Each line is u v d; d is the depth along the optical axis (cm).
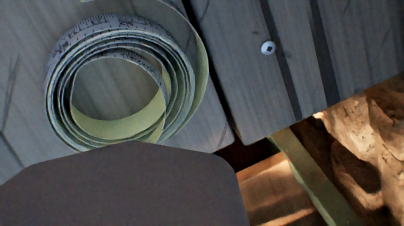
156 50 21.4
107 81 23.1
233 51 24.1
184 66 23.0
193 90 22.9
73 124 22.4
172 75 23.0
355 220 64.1
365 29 25.6
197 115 25.3
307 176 71.5
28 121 23.0
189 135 25.8
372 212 73.7
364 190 71.6
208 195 5.9
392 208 63.5
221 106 25.5
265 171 75.1
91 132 22.6
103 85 23.2
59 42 21.3
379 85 57.3
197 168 7.1
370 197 72.1
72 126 22.1
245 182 75.0
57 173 6.2
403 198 58.3
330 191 68.5
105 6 21.5
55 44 21.5
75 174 6.3
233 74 24.7
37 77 22.1
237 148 118.9
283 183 77.2
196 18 23.0
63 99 22.9
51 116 21.5
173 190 6.0
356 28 25.4
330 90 26.8
